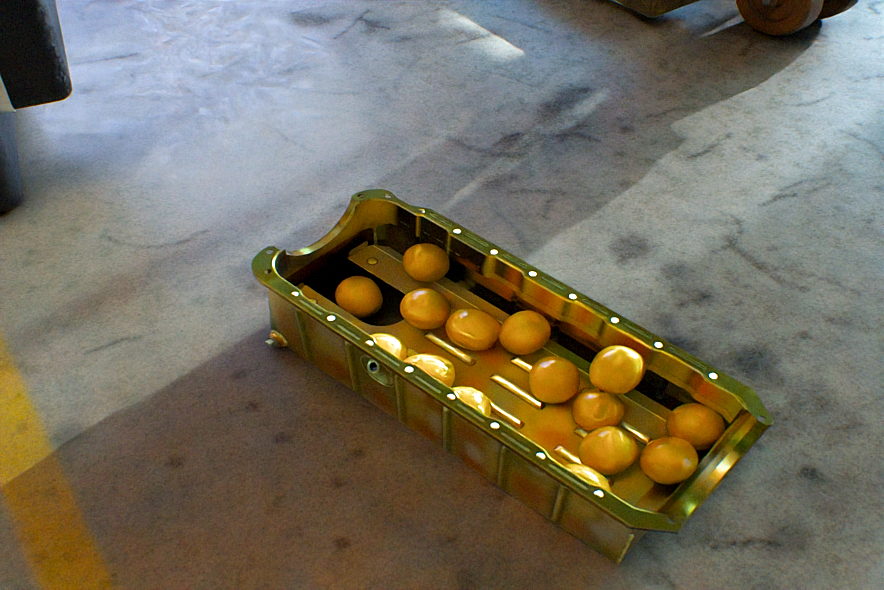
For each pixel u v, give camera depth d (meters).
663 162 1.487
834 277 1.292
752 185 1.444
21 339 1.203
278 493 1.034
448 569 0.967
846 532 0.999
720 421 1.027
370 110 1.595
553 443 1.054
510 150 1.510
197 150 1.509
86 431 1.095
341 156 1.497
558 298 1.082
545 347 1.154
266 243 1.342
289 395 1.137
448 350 1.142
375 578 0.959
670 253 1.328
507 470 0.986
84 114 1.587
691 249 1.334
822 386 1.149
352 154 1.501
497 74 1.682
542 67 1.700
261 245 1.339
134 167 1.476
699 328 1.221
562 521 0.986
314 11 1.858
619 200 1.416
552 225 1.372
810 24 1.827
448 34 1.789
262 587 0.951
